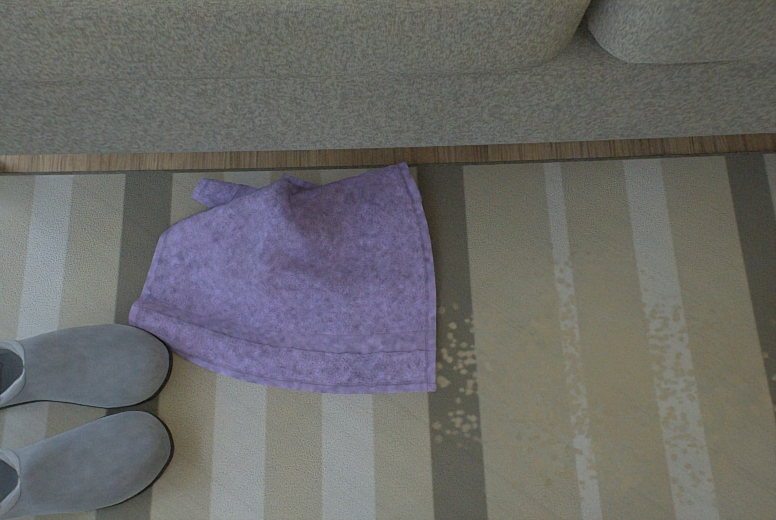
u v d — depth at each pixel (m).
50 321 0.801
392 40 0.468
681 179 0.842
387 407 0.769
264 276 0.765
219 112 0.623
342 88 0.586
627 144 0.862
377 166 0.852
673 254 0.816
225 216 0.784
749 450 0.754
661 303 0.800
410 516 0.738
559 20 0.457
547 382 0.775
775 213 0.828
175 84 0.575
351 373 0.776
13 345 0.720
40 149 0.694
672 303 0.799
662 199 0.835
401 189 0.826
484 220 0.830
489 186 0.842
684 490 0.743
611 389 0.773
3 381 0.769
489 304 0.801
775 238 0.820
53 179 0.850
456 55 0.488
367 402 0.771
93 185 0.847
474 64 0.501
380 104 0.615
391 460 0.754
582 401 0.769
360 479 0.748
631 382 0.773
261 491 0.746
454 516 0.737
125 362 0.735
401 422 0.765
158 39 0.462
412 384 0.771
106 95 0.591
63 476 0.692
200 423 0.767
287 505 0.742
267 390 0.776
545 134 0.686
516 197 0.838
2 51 0.475
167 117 0.631
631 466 0.750
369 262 0.798
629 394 0.771
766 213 0.828
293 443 0.760
